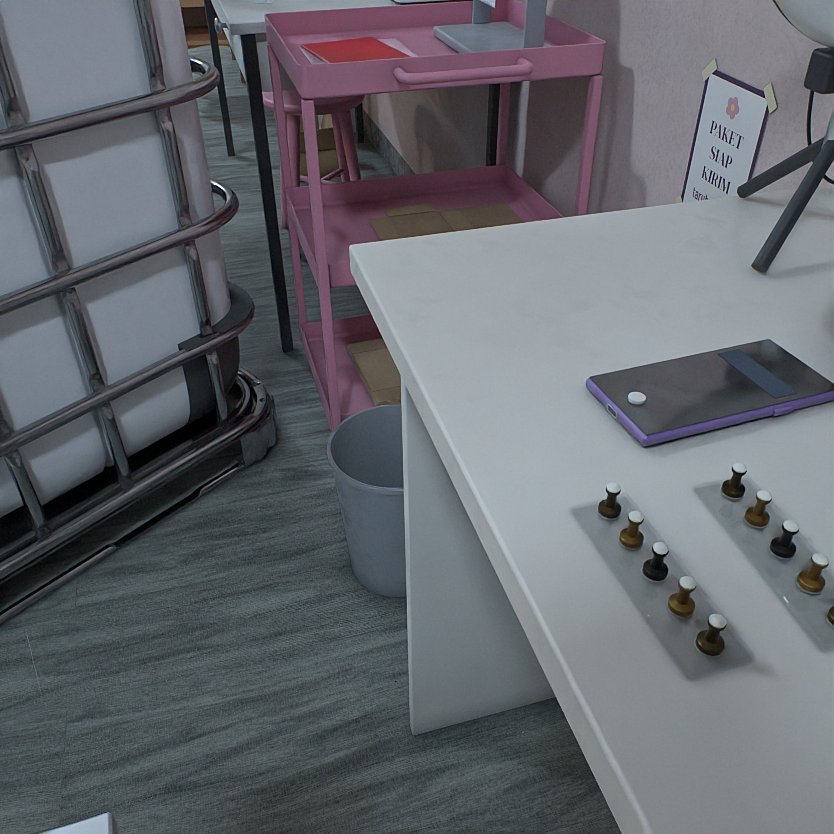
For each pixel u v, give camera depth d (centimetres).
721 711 33.5
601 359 55.5
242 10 160.7
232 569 140.8
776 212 76.1
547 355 55.9
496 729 115.6
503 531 42.1
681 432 47.4
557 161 163.0
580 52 126.0
